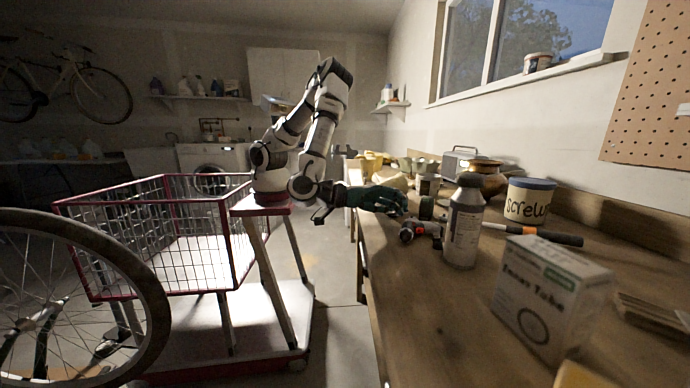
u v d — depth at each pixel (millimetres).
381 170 1422
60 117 2998
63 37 2764
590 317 223
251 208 804
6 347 585
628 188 537
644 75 490
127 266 610
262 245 863
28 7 2577
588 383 174
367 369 1080
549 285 232
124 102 3028
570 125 669
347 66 3198
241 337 1070
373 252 453
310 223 2769
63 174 3106
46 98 2613
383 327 284
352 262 1960
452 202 393
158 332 678
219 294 884
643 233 494
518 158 866
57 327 1275
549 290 232
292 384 1011
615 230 544
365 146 3551
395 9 2480
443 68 1633
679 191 456
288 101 1094
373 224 590
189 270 989
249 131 3303
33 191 3217
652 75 477
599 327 285
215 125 3230
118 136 3136
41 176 2882
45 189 3227
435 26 1589
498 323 289
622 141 529
